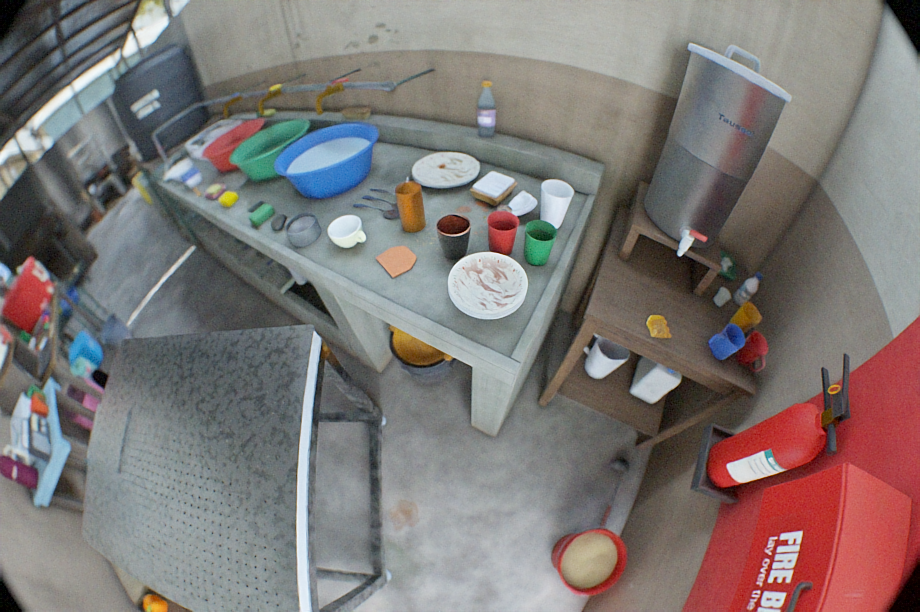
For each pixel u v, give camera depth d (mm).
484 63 883
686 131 534
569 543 833
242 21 1037
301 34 1035
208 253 2128
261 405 610
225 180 1233
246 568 396
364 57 1048
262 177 1118
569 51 715
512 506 1129
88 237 2918
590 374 1212
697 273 790
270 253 920
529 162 1000
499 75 897
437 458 1265
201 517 444
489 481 1198
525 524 1080
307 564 457
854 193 303
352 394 1007
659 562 640
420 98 1119
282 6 912
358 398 1041
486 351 650
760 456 392
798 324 518
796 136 449
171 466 502
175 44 1116
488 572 968
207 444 547
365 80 1149
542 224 763
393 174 1078
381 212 948
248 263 1574
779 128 477
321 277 807
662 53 565
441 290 762
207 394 620
